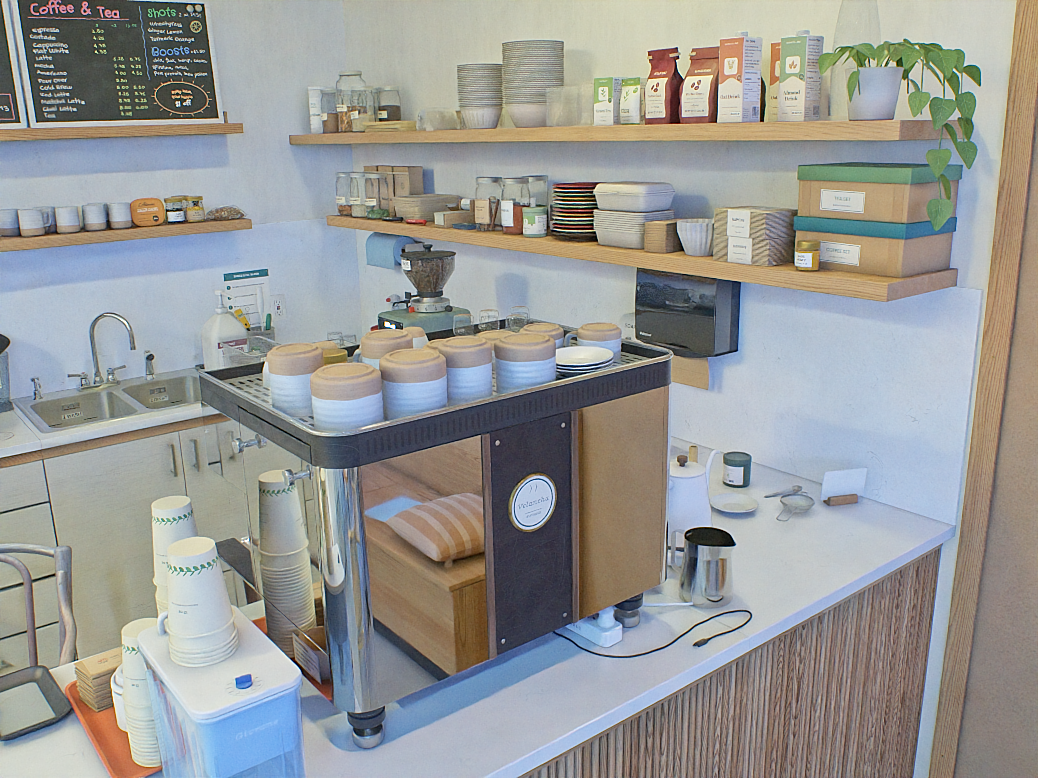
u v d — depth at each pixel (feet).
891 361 7.352
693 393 9.102
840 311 7.636
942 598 7.409
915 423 7.284
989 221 6.575
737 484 8.028
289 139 12.948
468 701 5.116
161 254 12.170
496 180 9.785
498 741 4.770
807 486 8.037
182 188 12.205
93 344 11.617
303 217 13.345
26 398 11.367
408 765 4.601
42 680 5.327
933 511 7.296
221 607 3.988
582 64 9.524
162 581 5.026
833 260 6.821
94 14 11.070
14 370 11.337
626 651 5.571
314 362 4.568
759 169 8.054
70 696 5.116
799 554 6.768
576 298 10.212
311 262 13.520
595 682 5.265
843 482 7.592
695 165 8.607
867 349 7.503
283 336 13.480
